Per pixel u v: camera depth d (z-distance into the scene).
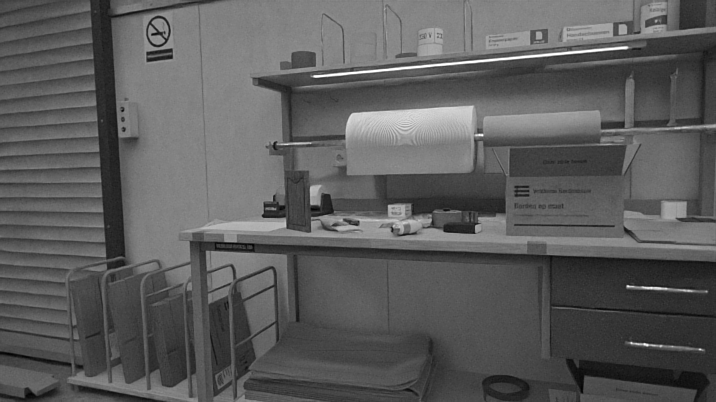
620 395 1.470
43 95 2.843
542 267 1.313
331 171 2.301
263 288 2.487
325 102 2.242
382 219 1.860
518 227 1.384
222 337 2.301
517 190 1.376
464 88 2.019
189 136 2.569
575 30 1.652
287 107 2.283
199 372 1.708
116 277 2.613
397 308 2.242
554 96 1.902
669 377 1.606
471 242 1.310
